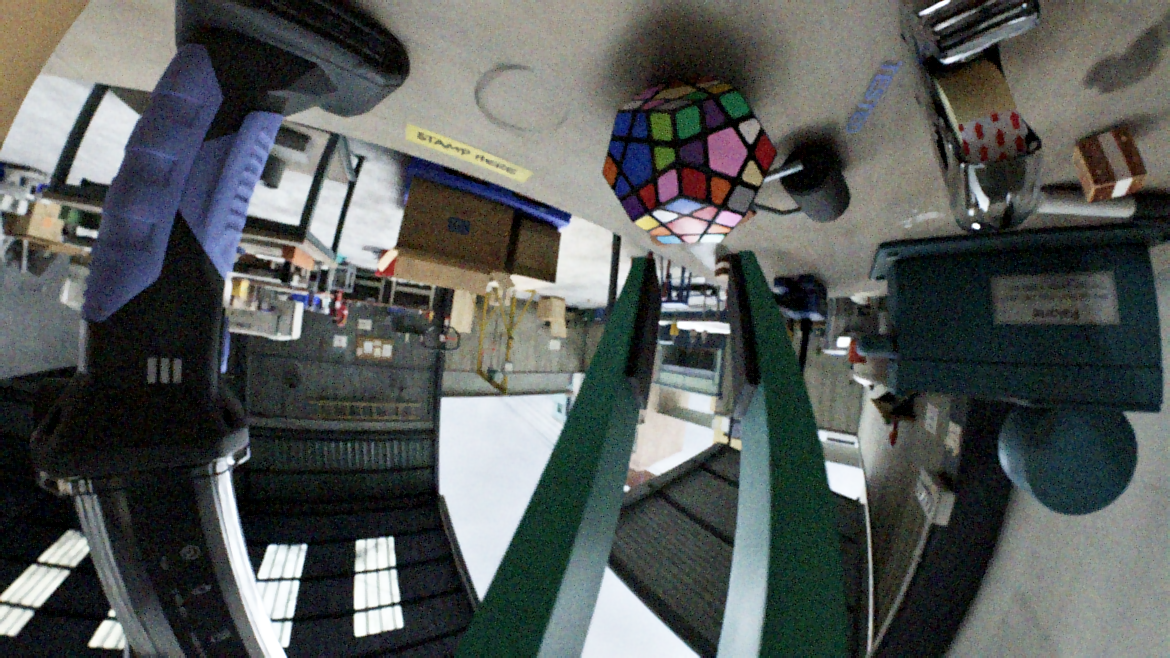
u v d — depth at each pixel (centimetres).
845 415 338.2
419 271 150.5
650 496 208.0
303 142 71.7
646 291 5.4
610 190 21.2
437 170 122.3
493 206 151.1
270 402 383.2
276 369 398.7
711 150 8.3
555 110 12.9
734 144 8.2
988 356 11.3
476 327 718.6
